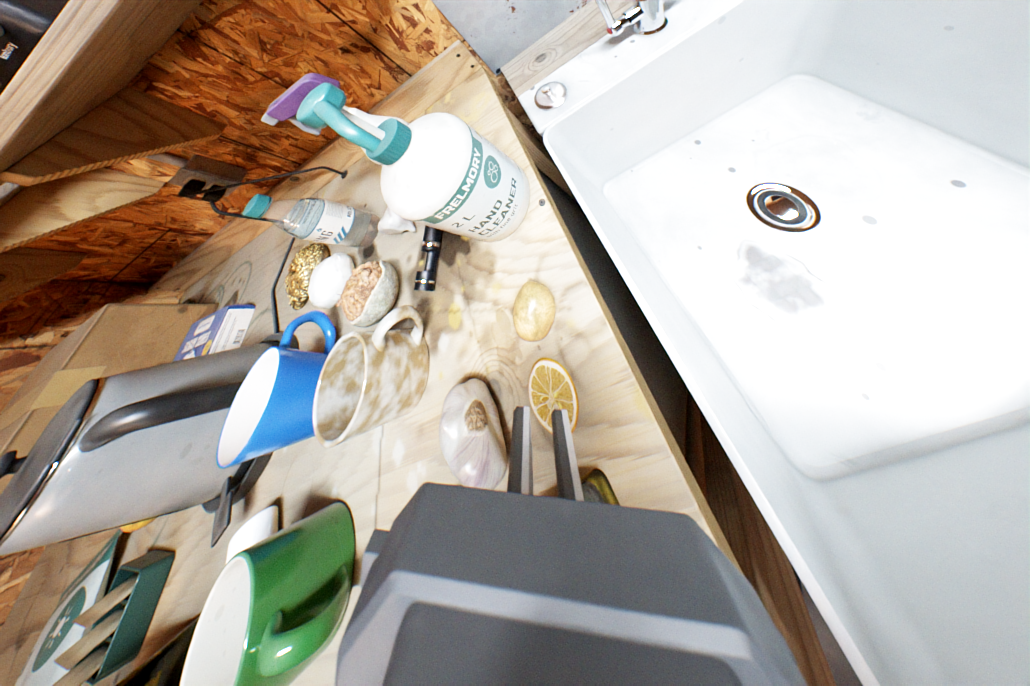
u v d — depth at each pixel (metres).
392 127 0.239
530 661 0.056
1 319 0.595
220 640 0.205
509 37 0.586
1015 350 0.283
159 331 0.567
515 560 0.069
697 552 0.069
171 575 0.330
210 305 0.650
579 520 0.077
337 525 0.249
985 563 0.188
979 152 0.365
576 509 0.080
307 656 0.179
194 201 0.639
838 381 0.330
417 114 0.635
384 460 0.273
